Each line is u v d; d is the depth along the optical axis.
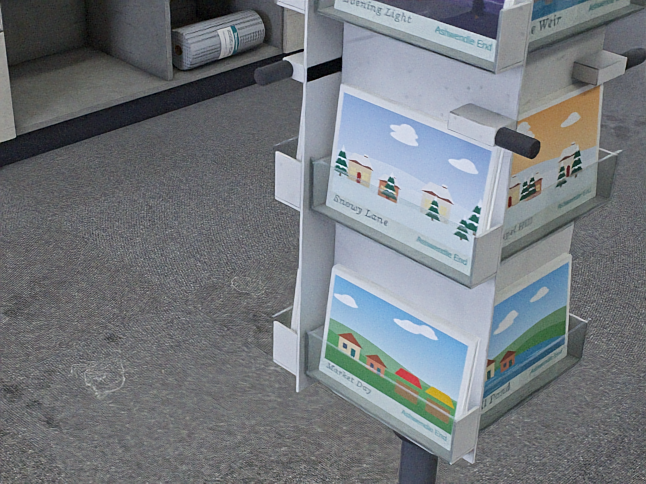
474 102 0.782
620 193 2.951
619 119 3.385
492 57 0.735
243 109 3.364
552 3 0.778
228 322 2.364
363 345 0.939
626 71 3.744
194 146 3.124
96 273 2.520
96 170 2.974
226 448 2.012
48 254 2.586
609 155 0.916
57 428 2.046
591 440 2.063
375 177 0.859
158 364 2.227
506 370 0.948
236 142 3.156
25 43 3.308
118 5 3.275
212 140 3.163
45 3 3.306
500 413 0.940
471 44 0.744
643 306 2.470
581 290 2.521
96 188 2.883
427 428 0.908
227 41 3.325
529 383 0.978
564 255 0.972
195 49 3.249
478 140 0.760
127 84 3.196
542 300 0.959
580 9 0.806
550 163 0.869
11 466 1.953
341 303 0.946
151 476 1.942
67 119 3.008
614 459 2.019
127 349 2.268
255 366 2.231
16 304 2.400
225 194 2.876
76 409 2.096
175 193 2.872
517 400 0.957
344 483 1.941
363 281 0.924
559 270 0.966
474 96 0.780
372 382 0.942
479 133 0.758
